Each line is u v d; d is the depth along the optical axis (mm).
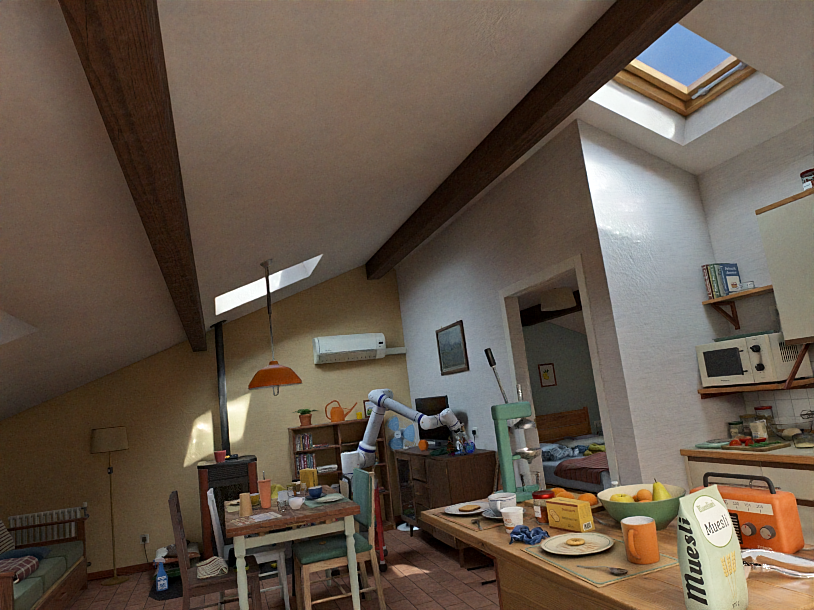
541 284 3755
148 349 5077
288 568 4668
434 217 4422
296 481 4024
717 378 3008
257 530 3086
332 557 3301
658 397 3026
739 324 3254
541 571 1337
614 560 1296
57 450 5029
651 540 1244
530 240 3781
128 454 5224
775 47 2434
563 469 5177
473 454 4314
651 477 2905
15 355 3183
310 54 1651
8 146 1375
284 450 5722
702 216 3431
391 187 3639
